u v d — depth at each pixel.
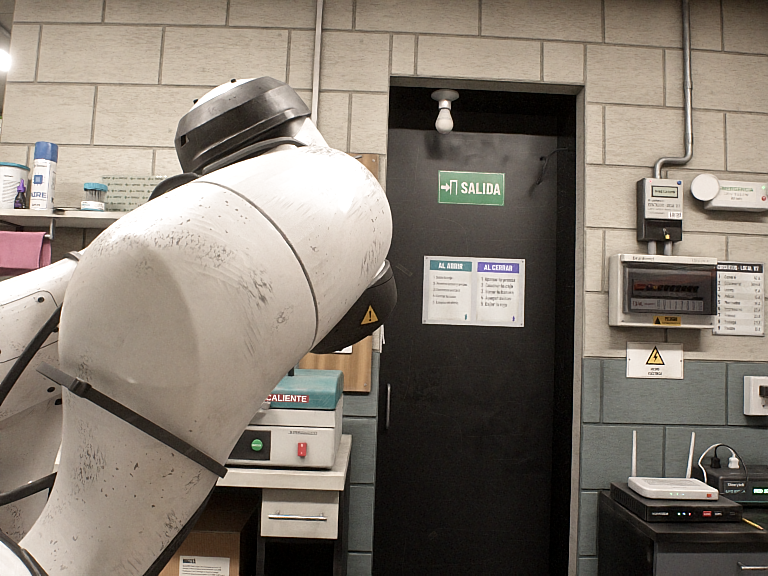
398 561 1.932
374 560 1.930
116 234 0.240
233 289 0.236
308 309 0.268
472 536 1.941
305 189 0.282
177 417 0.230
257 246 0.249
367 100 1.745
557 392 1.934
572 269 1.832
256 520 1.470
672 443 1.696
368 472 1.675
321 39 1.755
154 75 1.739
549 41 1.773
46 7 1.746
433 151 2.023
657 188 1.683
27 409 0.495
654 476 1.689
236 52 1.748
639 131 1.755
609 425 1.700
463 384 1.974
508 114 2.037
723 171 1.757
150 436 0.231
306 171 0.294
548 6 1.776
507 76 1.758
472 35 1.767
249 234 0.249
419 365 1.975
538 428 1.969
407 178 2.016
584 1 1.779
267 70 1.745
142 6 1.752
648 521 1.397
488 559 1.937
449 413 1.967
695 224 1.741
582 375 1.708
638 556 1.417
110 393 0.228
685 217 1.741
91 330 0.229
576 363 1.763
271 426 1.244
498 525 1.945
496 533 1.944
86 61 1.738
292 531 1.221
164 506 0.241
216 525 1.320
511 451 1.962
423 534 1.939
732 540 1.335
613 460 1.690
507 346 1.985
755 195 1.695
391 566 1.930
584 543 1.673
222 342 0.233
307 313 0.268
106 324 0.226
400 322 1.983
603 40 1.776
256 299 0.243
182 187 0.271
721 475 1.533
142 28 1.748
